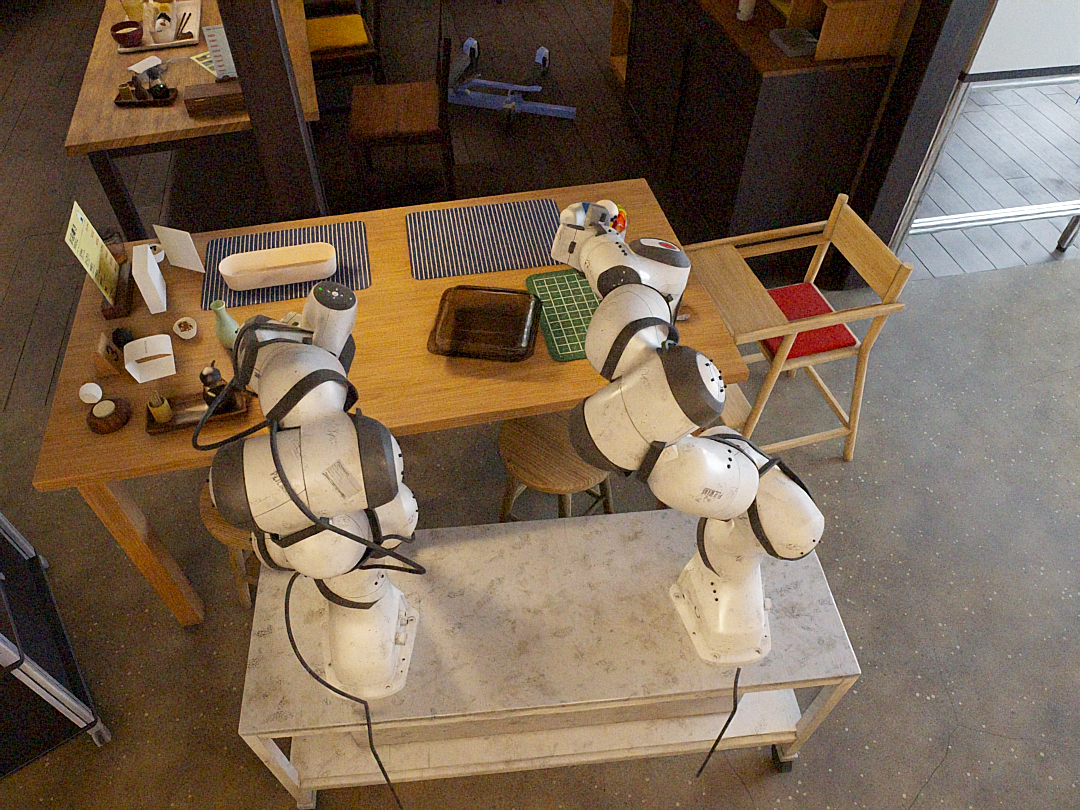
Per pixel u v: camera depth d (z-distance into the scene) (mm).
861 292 2913
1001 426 2482
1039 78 2430
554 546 1574
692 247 2059
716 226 2933
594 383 1633
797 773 1803
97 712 1906
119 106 2574
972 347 2719
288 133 2038
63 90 4024
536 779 1801
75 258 3089
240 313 1785
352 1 3792
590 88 3962
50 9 4729
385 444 889
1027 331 2771
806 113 2474
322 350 1008
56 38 4447
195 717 1898
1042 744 1835
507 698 1373
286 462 856
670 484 1015
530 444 1887
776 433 2471
